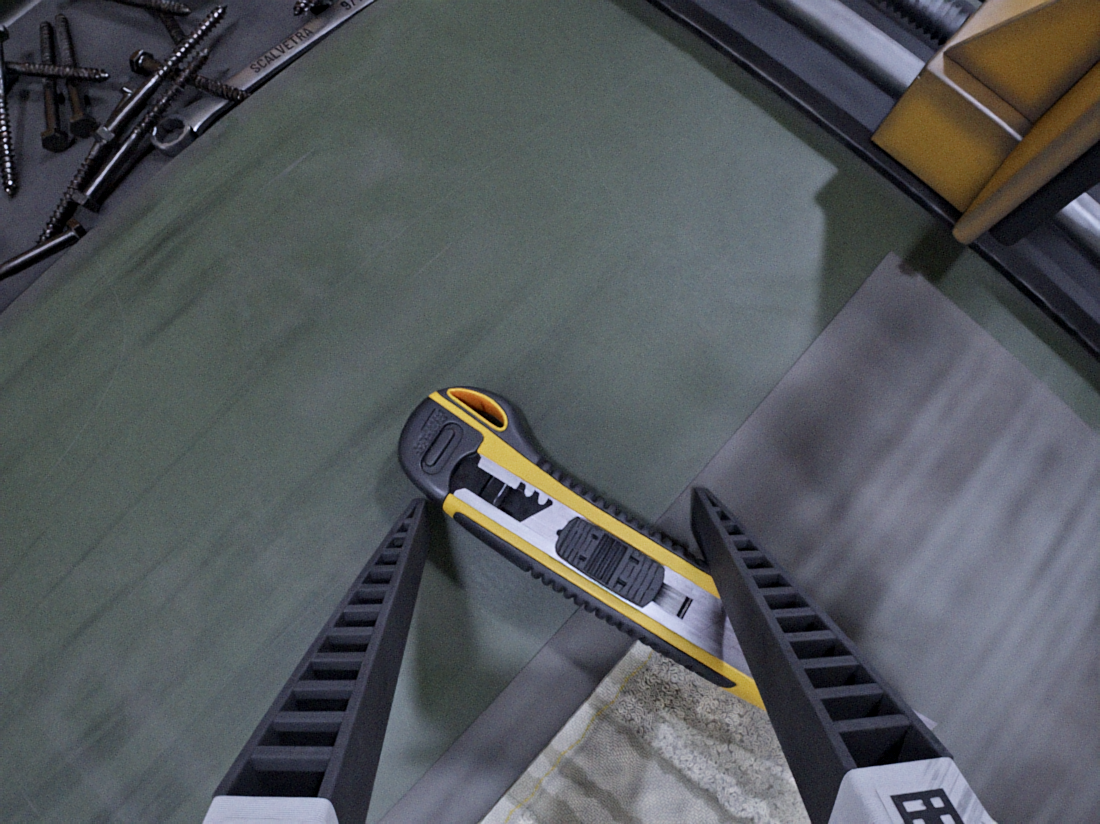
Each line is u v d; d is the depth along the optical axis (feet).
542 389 0.748
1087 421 0.750
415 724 0.658
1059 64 0.584
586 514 0.631
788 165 0.828
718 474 0.725
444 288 0.777
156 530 0.701
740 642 0.521
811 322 0.774
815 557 0.704
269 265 0.782
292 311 0.767
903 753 0.367
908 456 0.733
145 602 0.681
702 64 0.867
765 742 0.643
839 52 0.775
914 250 0.802
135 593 0.683
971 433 0.741
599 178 0.817
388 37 0.871
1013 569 0.701
